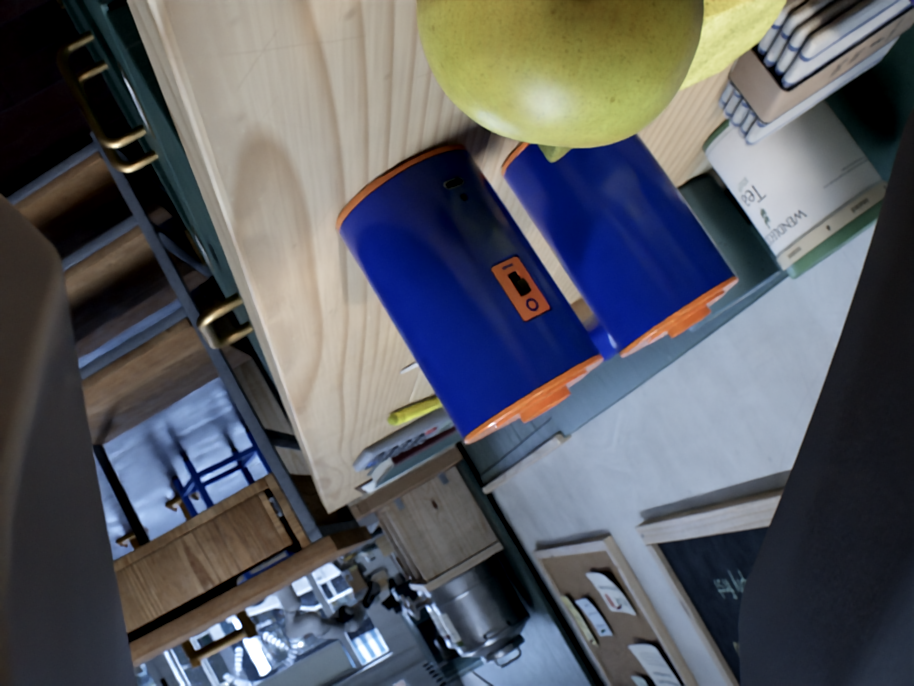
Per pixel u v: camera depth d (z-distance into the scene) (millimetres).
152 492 6487
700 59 369
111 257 2174
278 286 449
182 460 6025
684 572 1547
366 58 297
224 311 845
